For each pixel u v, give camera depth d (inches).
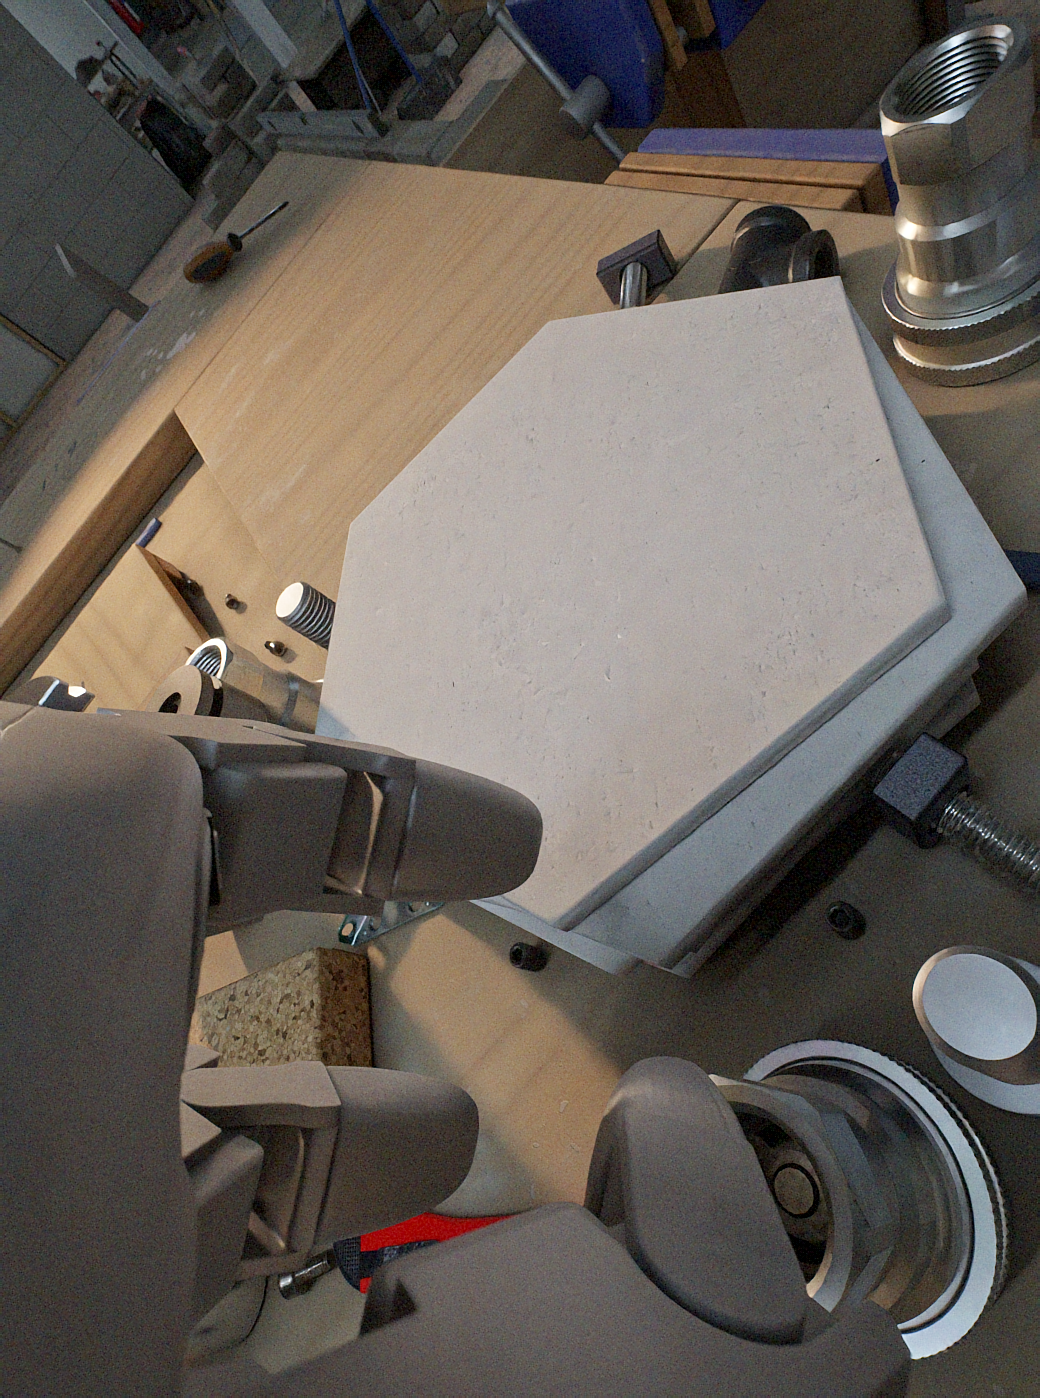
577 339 11.08
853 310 8.71
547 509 9.82
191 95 157.58
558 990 9.53
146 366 34.70
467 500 10.94
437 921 11.12
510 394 11.48
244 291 30.69
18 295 202.39
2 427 218.80
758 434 8.28
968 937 7.26
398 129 77.00
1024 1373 5.93
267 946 13.03
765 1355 2.10
